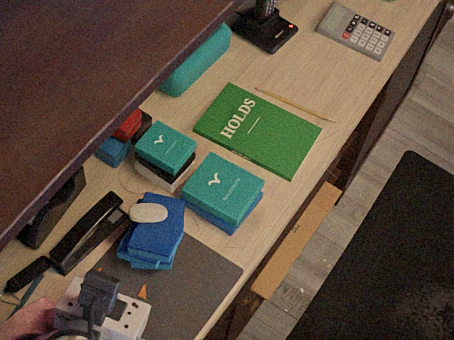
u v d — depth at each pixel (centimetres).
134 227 102.7
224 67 130.0
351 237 213.6
